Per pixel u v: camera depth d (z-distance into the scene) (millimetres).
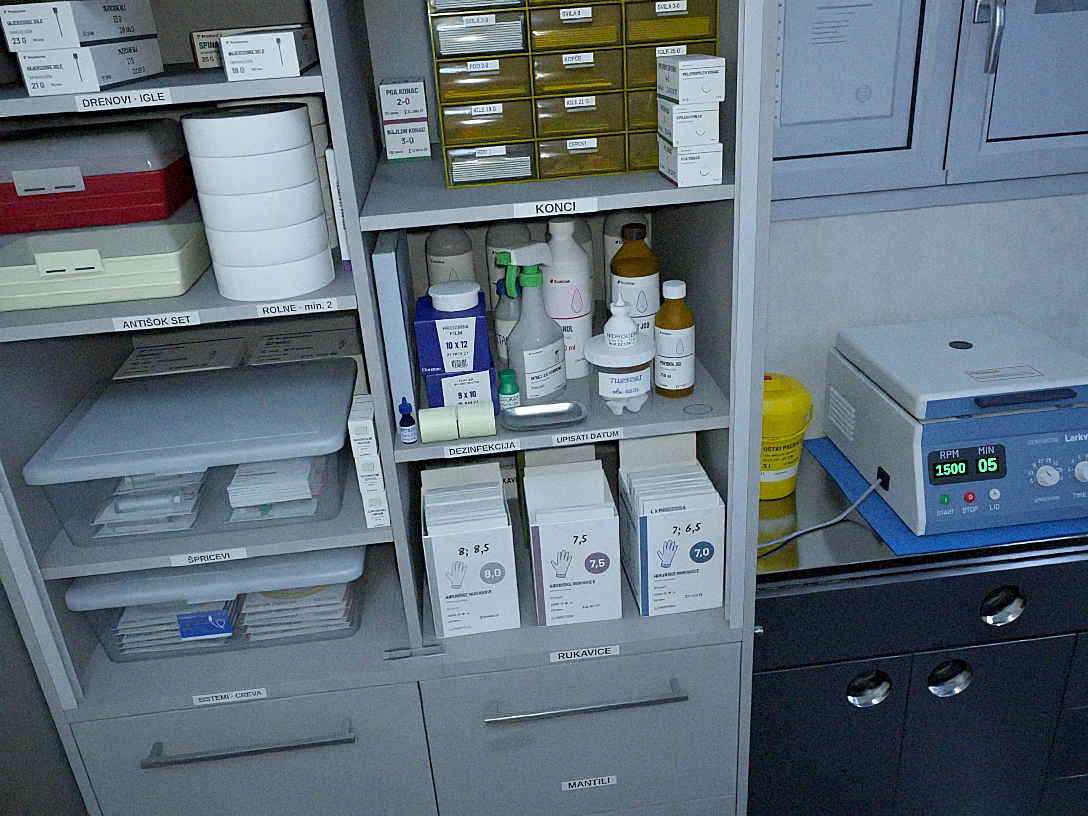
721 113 1231
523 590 1515
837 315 1896
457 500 1400
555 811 1508
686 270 1514
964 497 1584
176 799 1414
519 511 1745
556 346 1356
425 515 1367
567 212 1148
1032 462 1591
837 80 1686
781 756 1703
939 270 1879
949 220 1836
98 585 1356
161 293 1200
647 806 1527
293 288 1168
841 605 1572
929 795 1787
